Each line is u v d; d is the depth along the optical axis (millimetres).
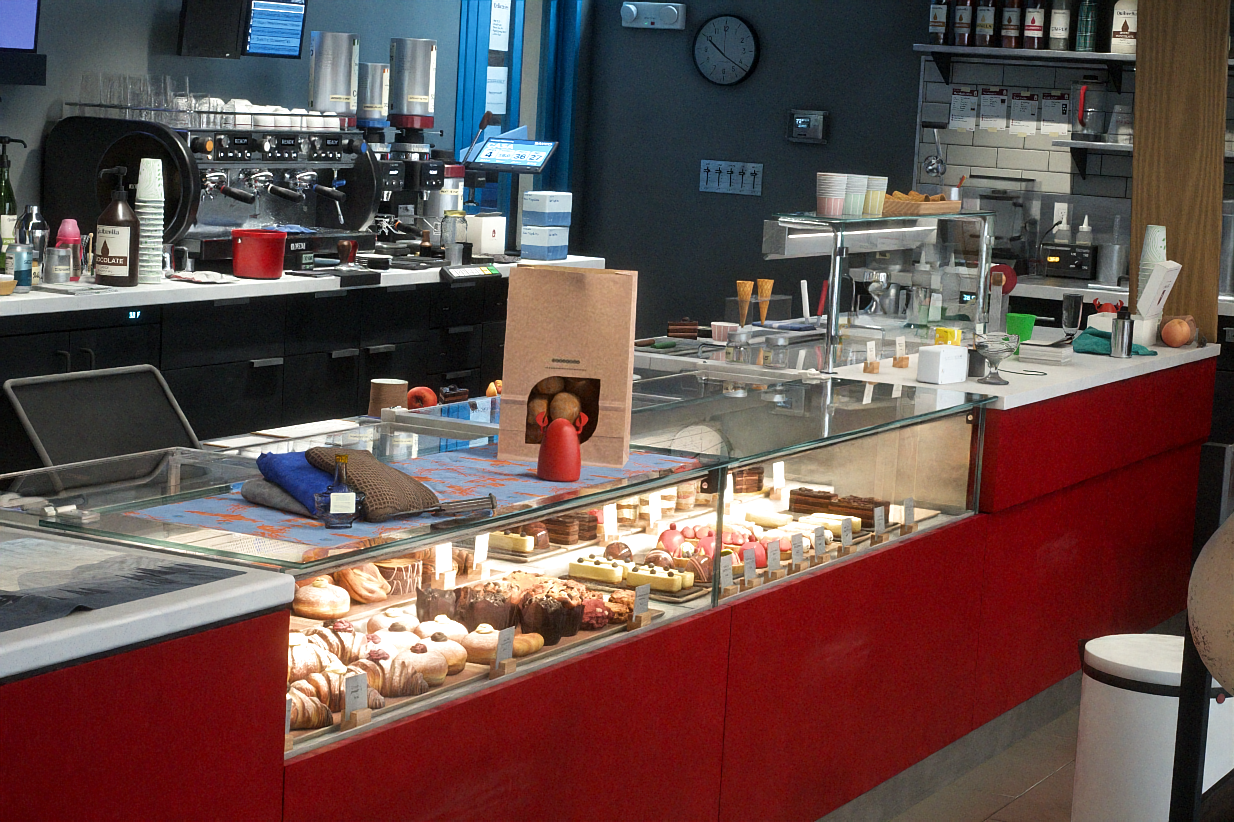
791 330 7075
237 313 7091
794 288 9968
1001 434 5794
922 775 5618
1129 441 6729
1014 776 5884
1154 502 7059
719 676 4584
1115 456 6628
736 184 10039
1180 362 7066
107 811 3047
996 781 5831
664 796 4433
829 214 6067
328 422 5285
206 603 3165
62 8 7429
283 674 3347
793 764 4939
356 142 7907
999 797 5697
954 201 6636
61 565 3301
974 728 5888
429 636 4090
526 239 8644
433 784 3724
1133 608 6985
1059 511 6288
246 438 4994
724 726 4630
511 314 4331
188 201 7155
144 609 3071
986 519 5803
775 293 10008
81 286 6529
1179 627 7466
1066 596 6418
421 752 3683
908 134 9694
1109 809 4422
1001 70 9502
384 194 8400
